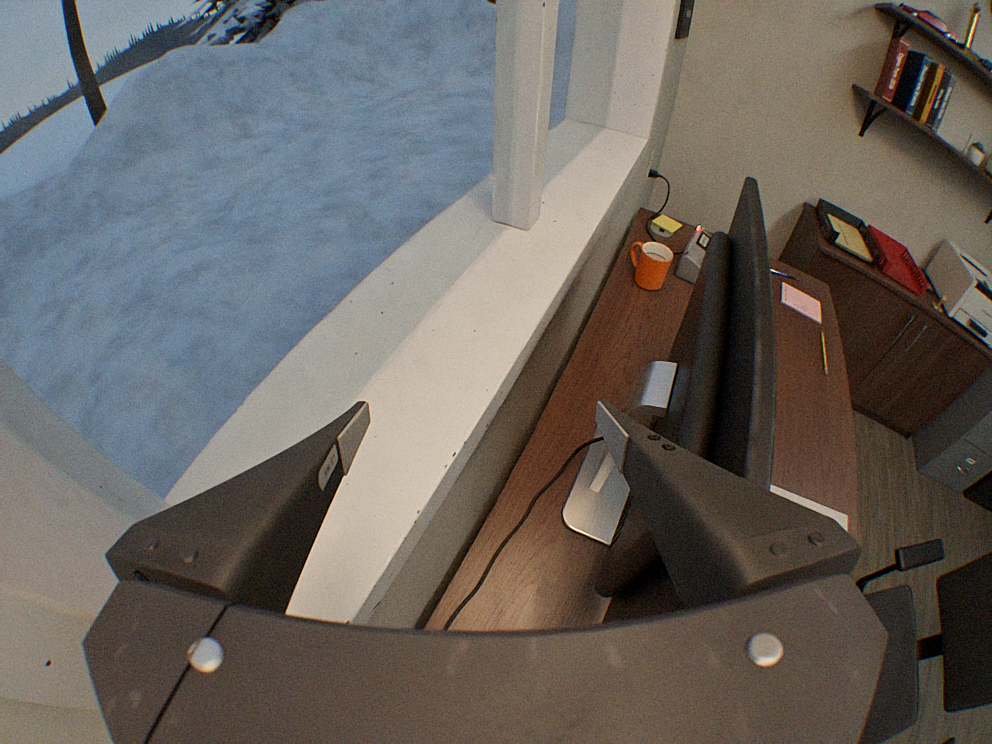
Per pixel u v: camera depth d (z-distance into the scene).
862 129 1.050
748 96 1.271
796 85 1.114
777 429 0.697
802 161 1.330
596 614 0.506
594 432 0.691
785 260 1.592
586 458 0.656
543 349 0.578
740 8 1.006
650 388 0.436
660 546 0.100
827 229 1.224
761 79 1.185
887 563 1.076
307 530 0.100
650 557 0.263
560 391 0.754
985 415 0.907
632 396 0.477
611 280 0.964
